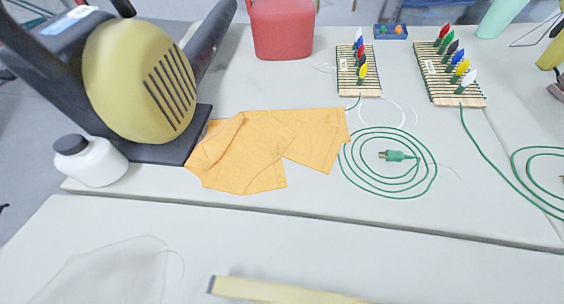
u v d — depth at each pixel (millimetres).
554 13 2150
